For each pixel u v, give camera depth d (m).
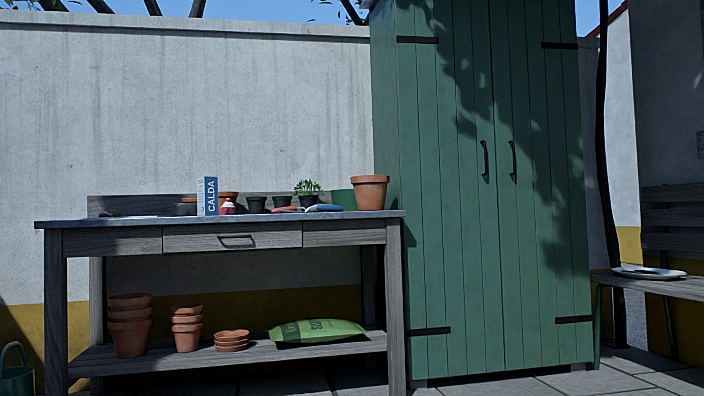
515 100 2.263
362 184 2.059
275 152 2.520
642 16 2.602
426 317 2.128
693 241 2.247
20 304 2.250
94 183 2.340
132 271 2.354
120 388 2.291
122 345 1.993
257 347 2.112
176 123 2.429
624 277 2.294
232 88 2.492
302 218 1.929
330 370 2.460
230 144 2.477
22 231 2.267
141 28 2.411
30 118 2.297
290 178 2.529
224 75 2.488
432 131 2.173
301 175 2.541
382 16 2.368
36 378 2.246
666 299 2.424
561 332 2.252
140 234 1.844
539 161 2.272
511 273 2.216
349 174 2.593
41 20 2.306
